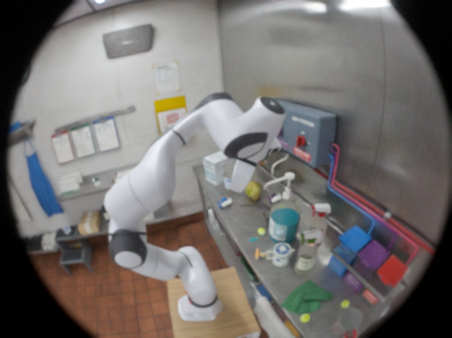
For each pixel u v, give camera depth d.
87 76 1.375
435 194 0.385
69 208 1.719
